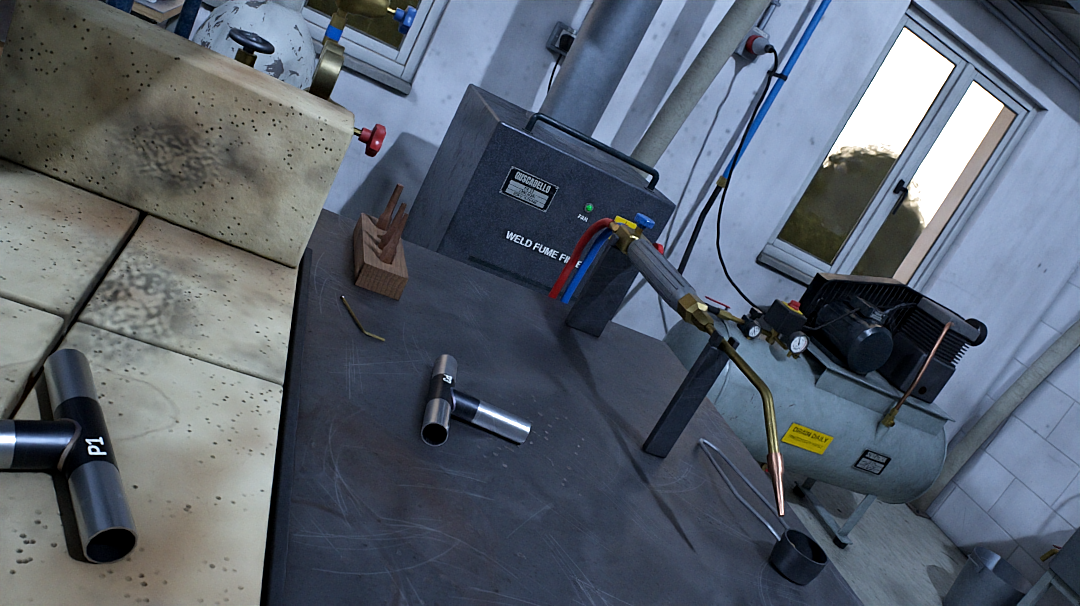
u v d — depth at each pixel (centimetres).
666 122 242.2
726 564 57.2
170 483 31.4
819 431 256.9
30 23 45.1
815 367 262.5
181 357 39.6
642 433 71.6
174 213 52.3
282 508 35.3
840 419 259.8
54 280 39.7
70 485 27.2
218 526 30.7
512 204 184.7
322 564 37.6
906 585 290.5
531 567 45.6
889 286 285.7
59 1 45.3
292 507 40.1
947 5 274.5
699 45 260.5
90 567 25.8
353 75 239.1
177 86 48.8
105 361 36.1
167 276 46.2
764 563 60.2
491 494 50.5
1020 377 350.8
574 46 202.7
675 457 70.4
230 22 109.2
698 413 83.9
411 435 52.2
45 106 47.4
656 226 196.4
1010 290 346.4
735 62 266.2
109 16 48.0
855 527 319.1
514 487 52.7
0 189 44.9
